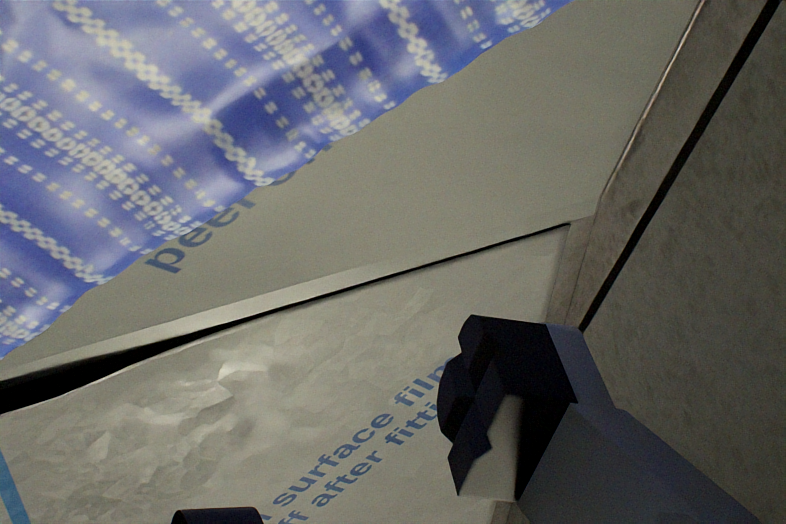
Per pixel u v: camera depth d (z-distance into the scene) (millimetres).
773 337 323
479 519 561
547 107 326
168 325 344
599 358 431
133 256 274
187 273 323
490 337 132
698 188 338
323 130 257
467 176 341
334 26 238
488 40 252
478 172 342
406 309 392
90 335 330
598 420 125
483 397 130
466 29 247
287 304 362
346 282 367
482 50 256
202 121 248
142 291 321
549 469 130
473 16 244
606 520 125
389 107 259
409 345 411
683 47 326
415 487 502
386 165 317
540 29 290
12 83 213
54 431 359
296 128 255
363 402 427
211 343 358
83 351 336
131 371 348
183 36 223
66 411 352
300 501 465
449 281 391
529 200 373
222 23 224
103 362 344
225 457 414
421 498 514
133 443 383
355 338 392
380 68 249
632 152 368
